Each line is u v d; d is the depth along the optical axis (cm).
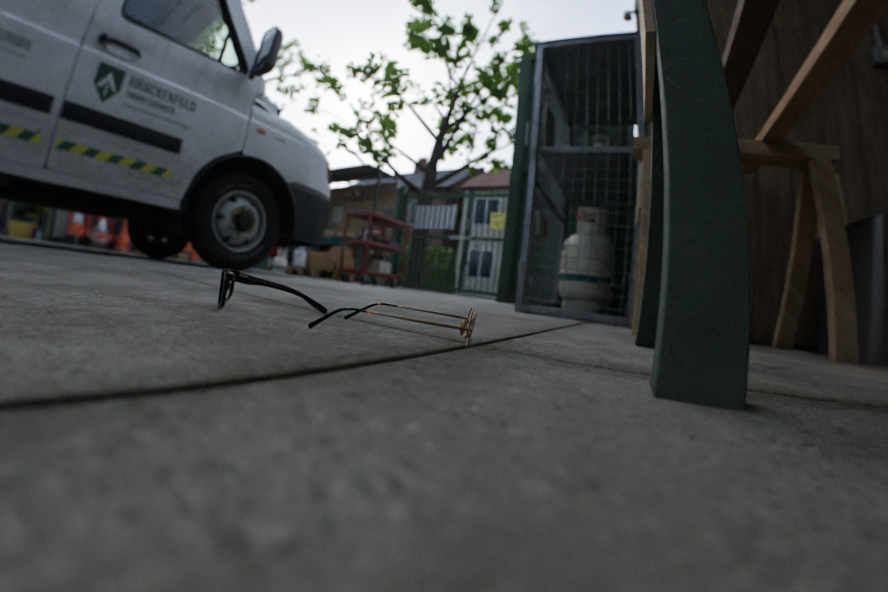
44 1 96.9
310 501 6.9
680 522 6.9
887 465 8.7
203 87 179.4
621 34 137.5
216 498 6.1
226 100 194.6
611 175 167.2
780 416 16.1
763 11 41.7
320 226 294.5
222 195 210.5
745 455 10.8
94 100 128.7
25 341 11.3
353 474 8.4
